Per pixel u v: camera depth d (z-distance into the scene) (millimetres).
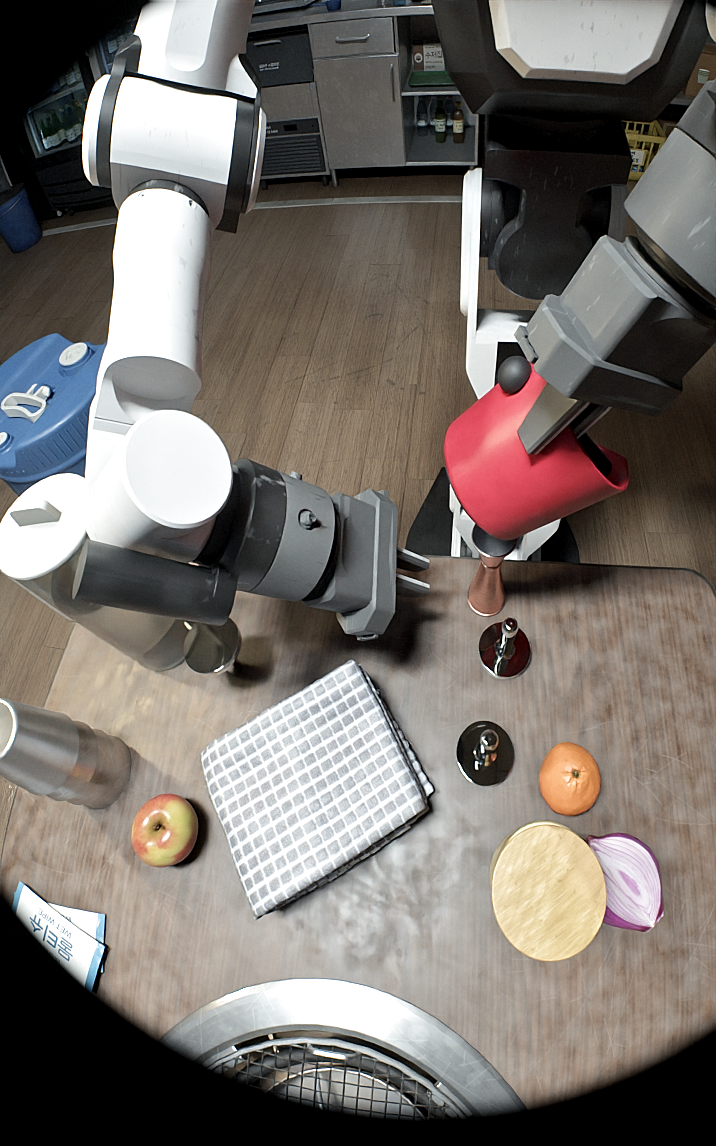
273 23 2048
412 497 1535
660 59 295
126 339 294
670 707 486
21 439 824
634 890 367
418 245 2337
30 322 2227
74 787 399
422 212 2523
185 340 314
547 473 335
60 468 887
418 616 552
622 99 327
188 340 316
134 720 499
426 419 1711
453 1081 327
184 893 412
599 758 464
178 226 318
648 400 285
